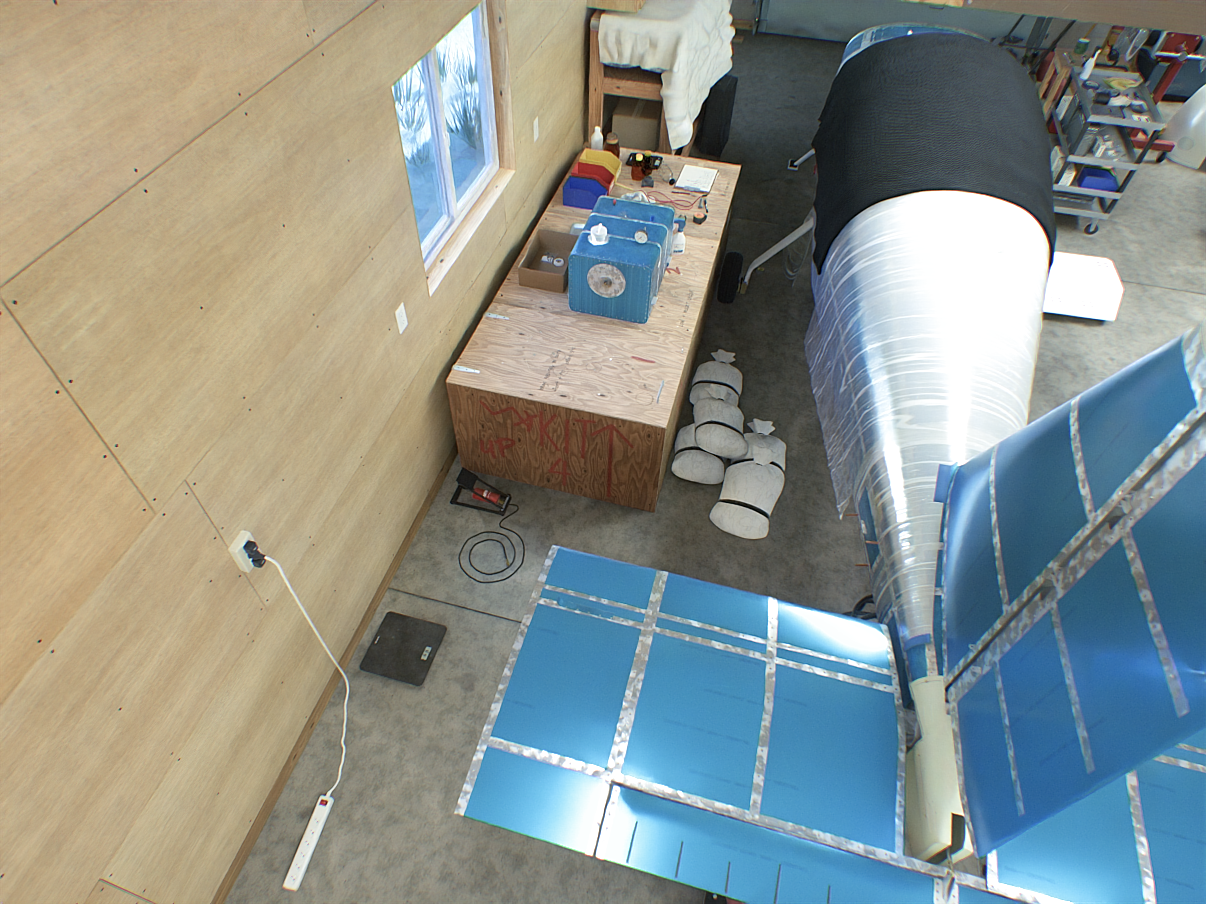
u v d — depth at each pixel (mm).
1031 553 1654
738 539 3767
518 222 4264
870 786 1947
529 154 4200
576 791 1942
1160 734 1156
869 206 3194
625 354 3640
